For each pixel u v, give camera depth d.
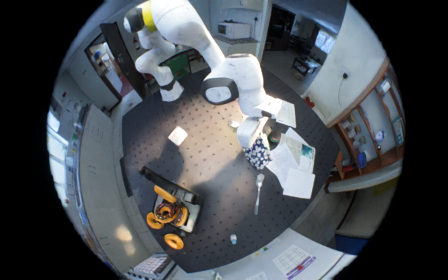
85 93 0.734
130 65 1.310
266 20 0.834
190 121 0.596
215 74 0.242
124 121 0.605
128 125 0.587
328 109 0.880
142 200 0.382
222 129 0.574
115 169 1.161
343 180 0.697
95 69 0.682
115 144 1.375
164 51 0.371
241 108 0.312
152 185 0.429
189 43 0.213
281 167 0.482
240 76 0.223
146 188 0.417
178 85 0.647
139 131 0.566
